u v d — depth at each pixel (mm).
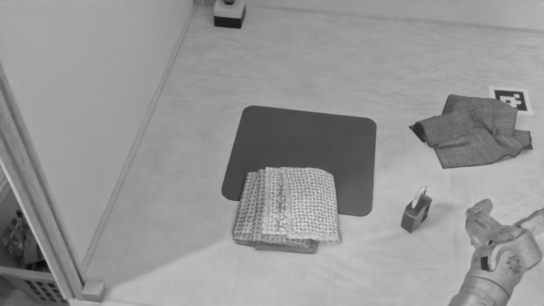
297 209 1112
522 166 1230
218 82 1409
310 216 1105
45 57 859
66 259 936
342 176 1208
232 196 1175
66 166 968
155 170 1225
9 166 786
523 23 1536
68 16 914
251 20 1575
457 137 1283
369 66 1447
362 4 1572
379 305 1020
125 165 1235
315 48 1494
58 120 921
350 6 1582
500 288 780
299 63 1455
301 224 1091
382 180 1206
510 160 1241
